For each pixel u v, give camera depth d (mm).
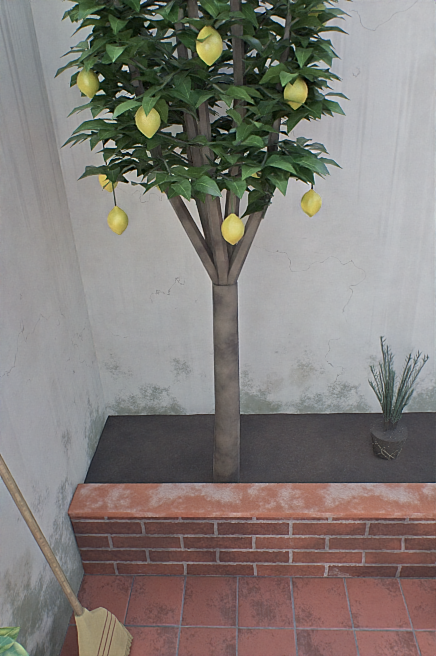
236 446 1892
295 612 1863
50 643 1700
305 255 1999
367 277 2030
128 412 2405
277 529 1865
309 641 1771
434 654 1714
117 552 1966
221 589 1955
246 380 2289
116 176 1263
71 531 1916
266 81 1194
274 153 1270
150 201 1927
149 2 1119
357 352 2194
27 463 1556
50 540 1718
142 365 2277
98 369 2294
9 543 1432
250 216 1475
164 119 1223
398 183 1853
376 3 1598
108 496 1914
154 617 1872
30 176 1618
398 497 1843
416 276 2019
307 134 1789
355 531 1851
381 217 1915
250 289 2079
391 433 2027
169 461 2128
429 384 2253
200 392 2332
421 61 1667
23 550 1517
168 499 1887
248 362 2244
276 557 1937
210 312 2136
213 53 1047
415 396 2287
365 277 2031
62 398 1853
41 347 1677
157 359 2258
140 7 1117
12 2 1516
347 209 1907
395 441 1994
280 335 2172
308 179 1211
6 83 1468
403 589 1919
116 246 2018
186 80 1152
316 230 1950
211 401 2353
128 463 2128
